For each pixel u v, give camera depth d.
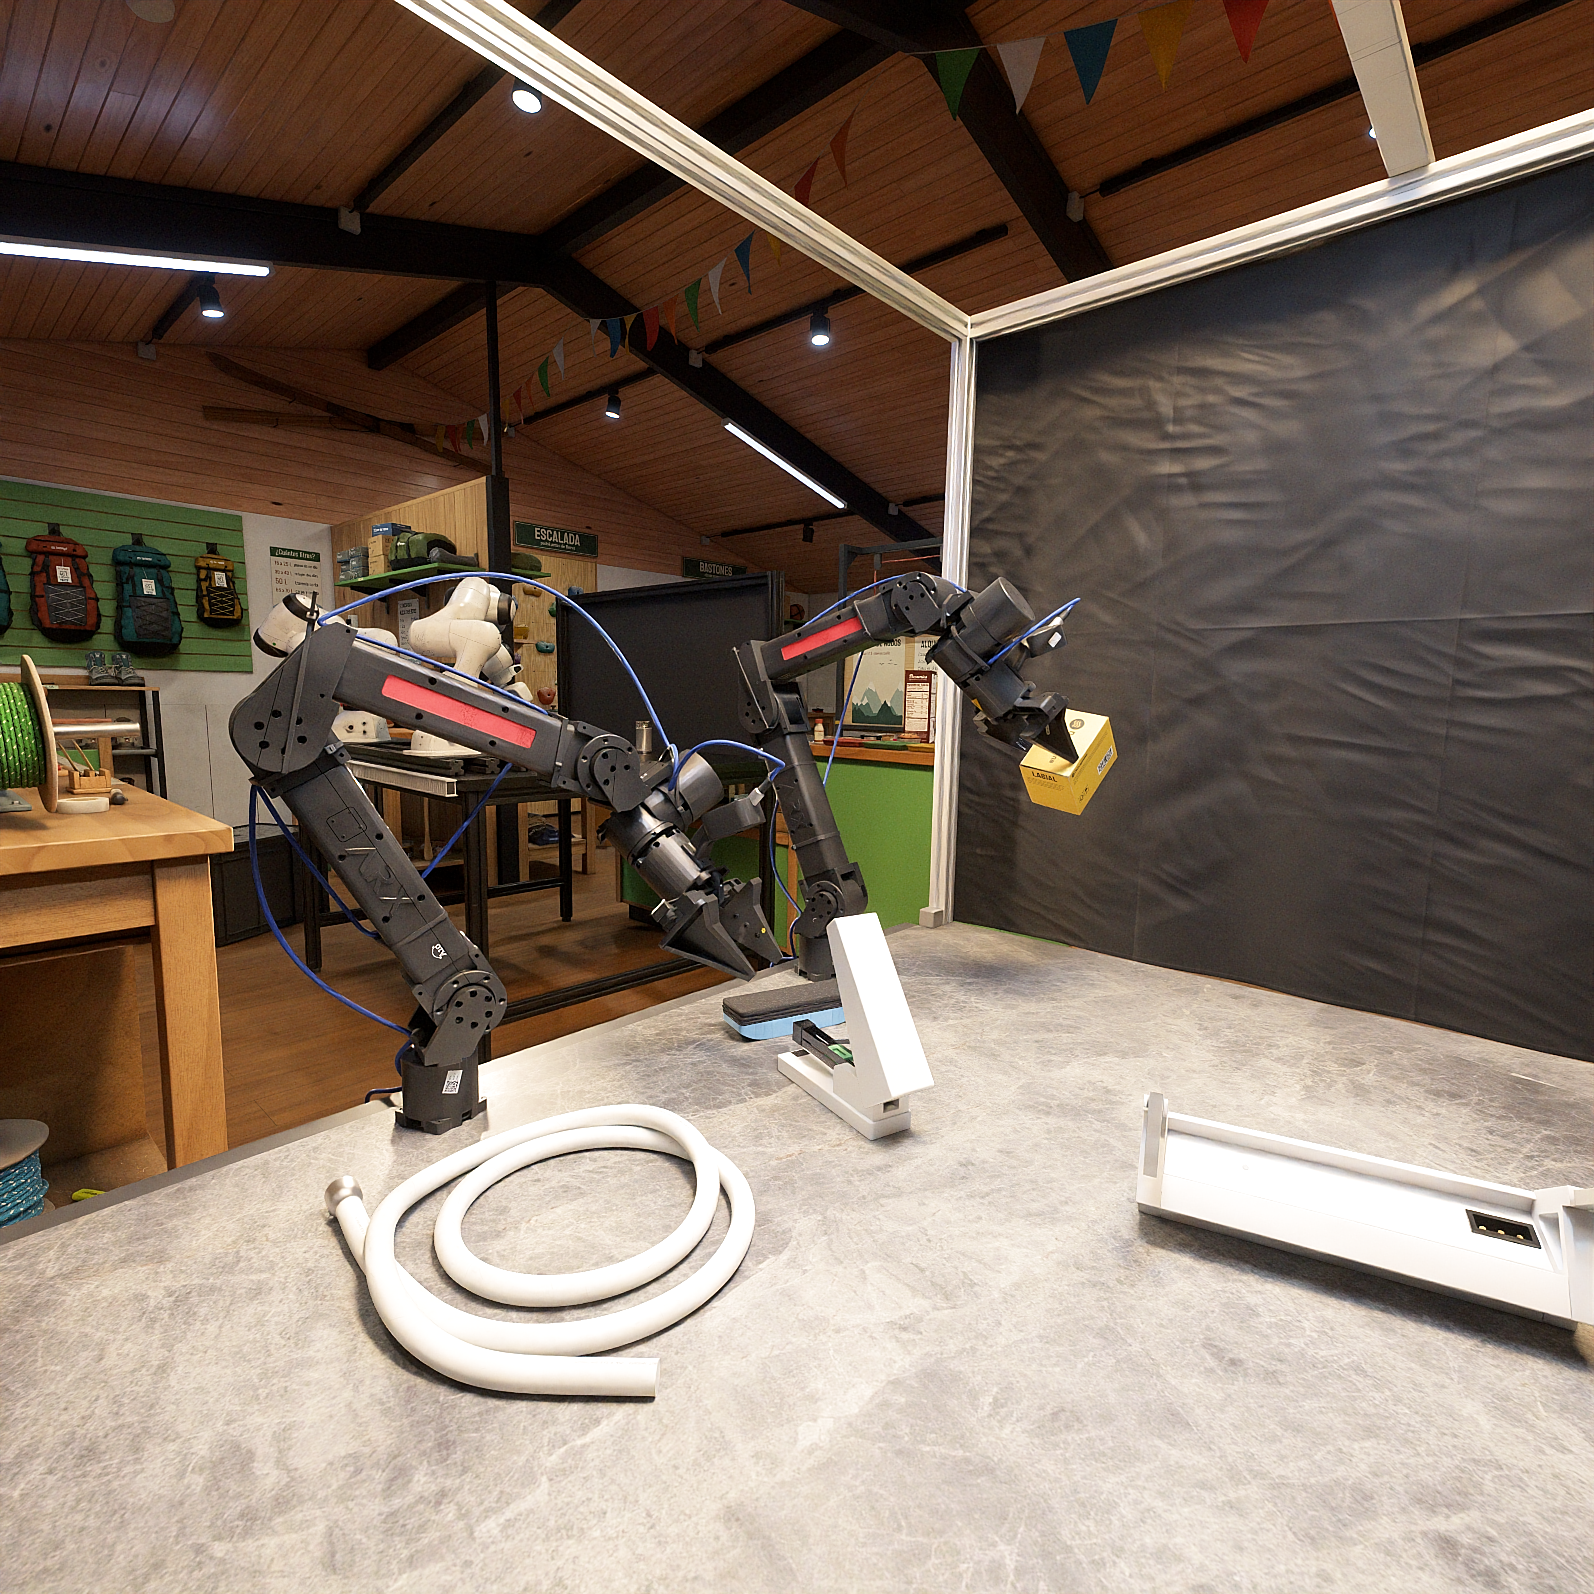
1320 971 1.061
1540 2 2.596
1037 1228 0.601
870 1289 0.537
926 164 3.575
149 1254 0.563
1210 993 1.086
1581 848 0.895
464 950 0.716
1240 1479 0.415
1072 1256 0.572
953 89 2.649
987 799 1.353
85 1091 1.655
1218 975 1.149
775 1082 0.815
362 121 3.137
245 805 5.760
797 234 0.993
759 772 2.977
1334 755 1.031
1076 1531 0.388
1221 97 3.068
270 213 3.618
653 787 0.806
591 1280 0.519
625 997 3.087
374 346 5.944
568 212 4.236
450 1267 0.534
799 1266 0.556
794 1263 0.559
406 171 3.557
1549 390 0.886
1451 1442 0.440
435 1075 0.710
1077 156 3.404
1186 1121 0.629
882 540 7.601
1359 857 1.024
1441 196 0.917
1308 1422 0.449
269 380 5.580
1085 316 1.190
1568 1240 0.502
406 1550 0.375
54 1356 0.481
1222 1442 0.435
